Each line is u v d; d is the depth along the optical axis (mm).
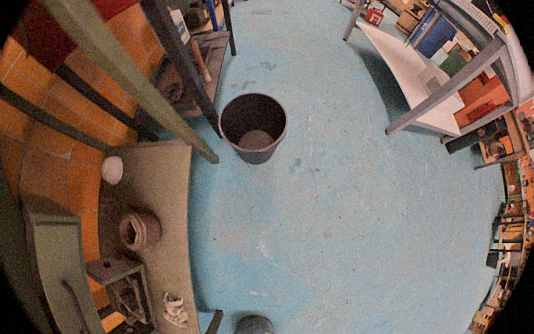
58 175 216
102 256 309
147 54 671
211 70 590
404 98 840
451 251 450
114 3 78
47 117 135
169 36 196
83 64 256
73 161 294
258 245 581
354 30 1139
